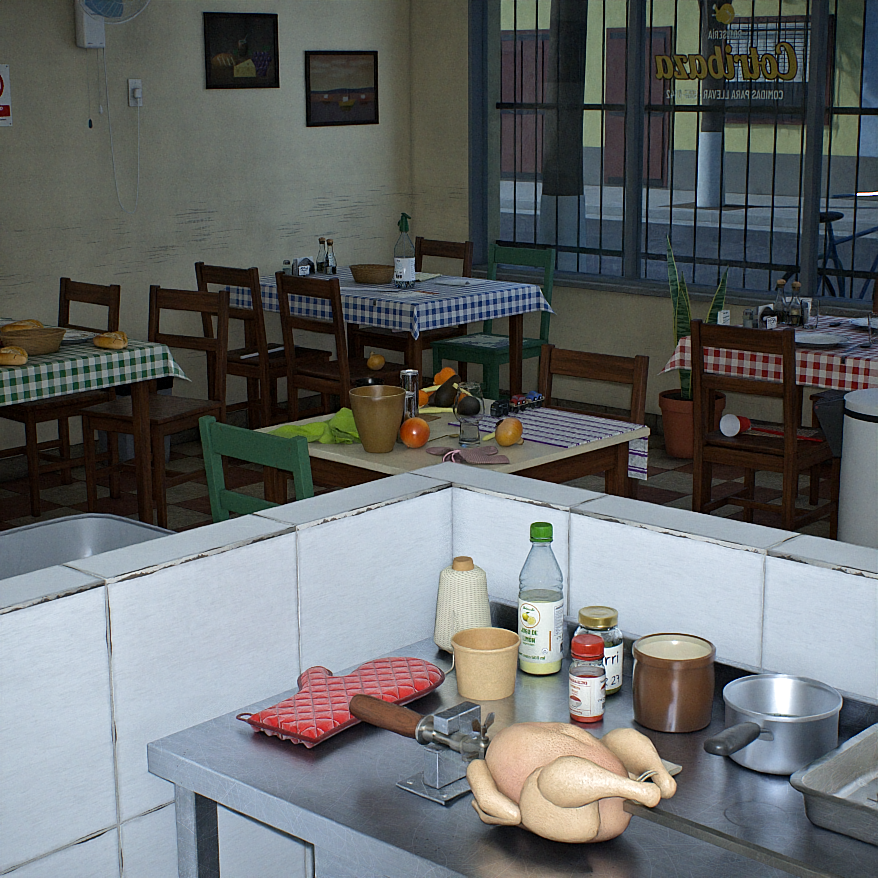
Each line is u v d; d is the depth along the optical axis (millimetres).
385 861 1869
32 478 6496
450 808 1950
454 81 8397
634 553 2363
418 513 2531
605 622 2270
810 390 7317
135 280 7465
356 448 4356
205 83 7601
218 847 2185
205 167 7671
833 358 5688
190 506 6684
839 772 1974
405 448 4352
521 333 7583
